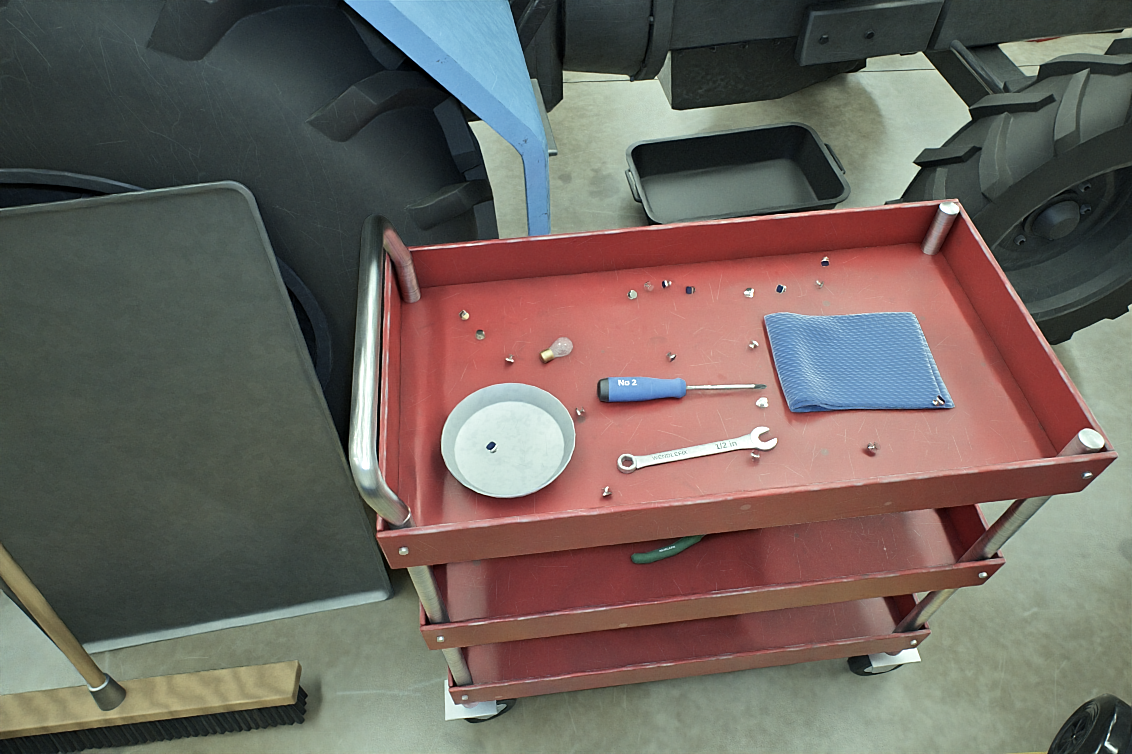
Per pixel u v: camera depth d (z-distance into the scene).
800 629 1.310
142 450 1.188
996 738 1.367
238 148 0.904
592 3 1.466
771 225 1.041
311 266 1.069
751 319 1.017
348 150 0.942
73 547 1.301
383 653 1.468
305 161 0.933
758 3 1.576
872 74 2.594
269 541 1.380
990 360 0.972
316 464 1.274
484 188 1.137
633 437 0.910
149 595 1.419
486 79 0.894
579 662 1.282
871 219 1.053
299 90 0.889
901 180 2.268
